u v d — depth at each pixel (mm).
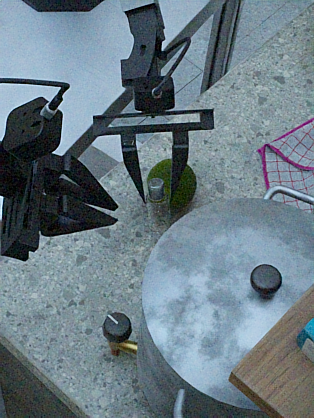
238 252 915
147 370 964
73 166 883
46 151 784
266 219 947
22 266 1210
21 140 779
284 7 2699
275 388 721
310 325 717
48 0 1453
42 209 849
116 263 1223
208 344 865
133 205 1274
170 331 877
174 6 1479
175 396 919
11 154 806
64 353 1148
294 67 1434
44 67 1390
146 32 1084
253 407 848
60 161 886
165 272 909
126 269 1219
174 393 915
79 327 1169
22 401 1385
